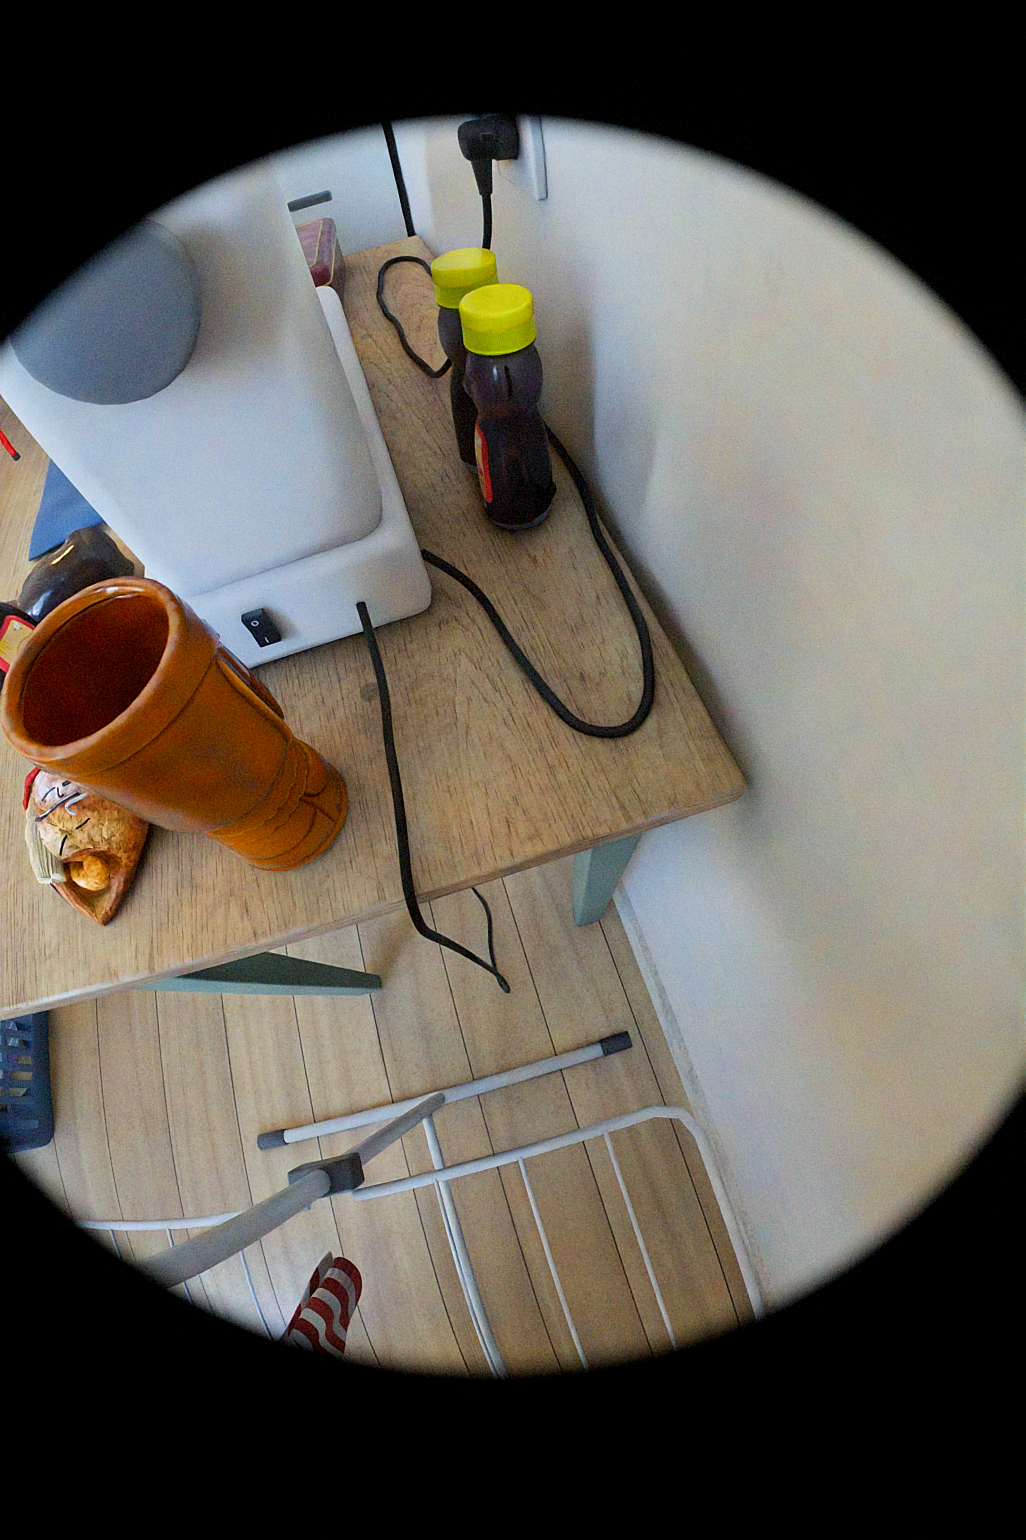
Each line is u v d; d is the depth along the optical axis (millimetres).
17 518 1812
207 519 257
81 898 302
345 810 314
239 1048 957
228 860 317
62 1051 983
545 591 373
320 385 222
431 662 359
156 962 295
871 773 217
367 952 1008
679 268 219
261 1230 318
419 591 345
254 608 315
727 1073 595
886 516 167
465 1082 894
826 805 258
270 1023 972
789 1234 500
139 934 304
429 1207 816
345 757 337
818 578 213
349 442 251
